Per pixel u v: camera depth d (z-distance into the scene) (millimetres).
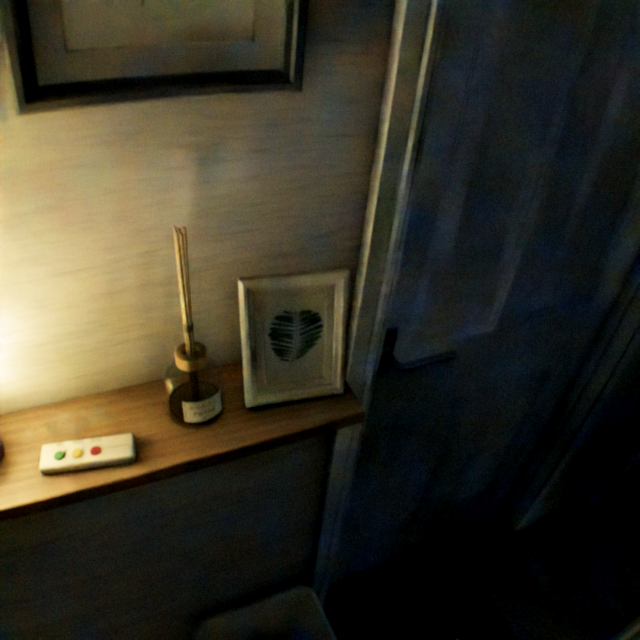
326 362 638
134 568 913
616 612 1549
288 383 636
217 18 421
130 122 452
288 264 632
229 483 864
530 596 1592
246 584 1144
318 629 1200
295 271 644
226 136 500
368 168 593
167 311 600
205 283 599
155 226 528
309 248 631
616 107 814
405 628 1495
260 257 609
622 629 1498
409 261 830
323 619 1152
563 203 903
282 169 549
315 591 1302
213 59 441
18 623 879
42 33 368
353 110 539
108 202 490
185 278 500
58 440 566
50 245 490
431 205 775
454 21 598
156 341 620
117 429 587
